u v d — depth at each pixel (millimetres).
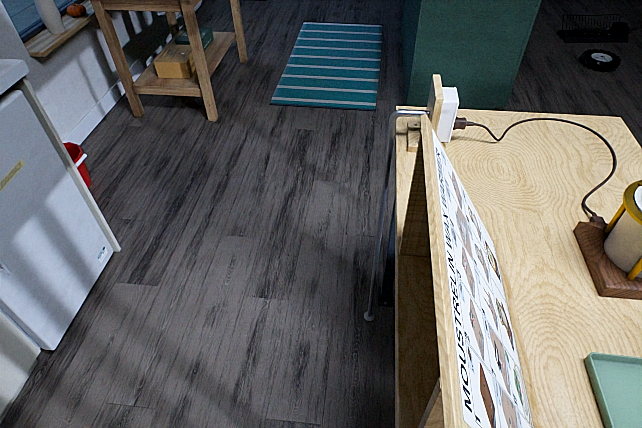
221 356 1580
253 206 2139
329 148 2471
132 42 3013
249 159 2407
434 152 600
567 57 3243
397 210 898
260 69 3164
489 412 419
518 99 2826
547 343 682
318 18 3836
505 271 760
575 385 634
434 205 502
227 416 1429
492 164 1001
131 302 1749
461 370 385
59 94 2344
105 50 2717
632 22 3694
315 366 1548
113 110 2787
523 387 608
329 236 1991
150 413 1439
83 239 1670
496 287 681
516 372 599
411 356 669
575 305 730
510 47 2316
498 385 485
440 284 424
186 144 2514
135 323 1681
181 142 2529
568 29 3609
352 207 2126
